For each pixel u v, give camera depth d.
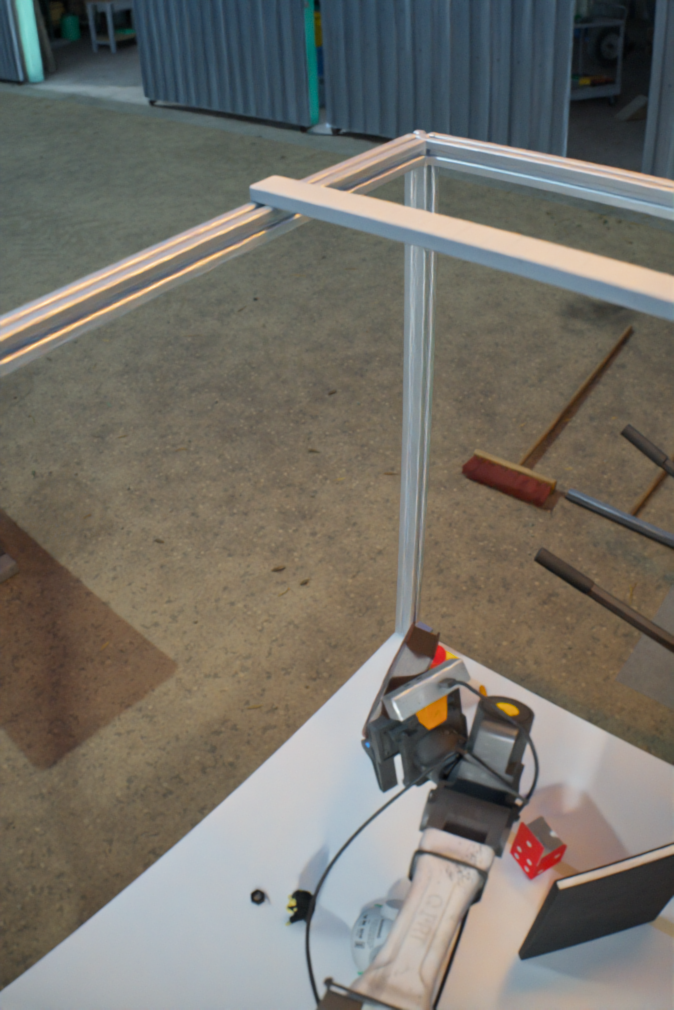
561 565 1.627
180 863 0.972
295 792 1.063
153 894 0.931
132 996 0.804
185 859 0.977
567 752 1.069
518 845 0.913
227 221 0.714
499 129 5.403
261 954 0.851
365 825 0.716
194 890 0.935
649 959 0.774
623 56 8.305
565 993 0.758
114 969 0.836
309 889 0.928
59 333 0.589
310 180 0.785
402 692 0.734
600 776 1.024
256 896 0.924
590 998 0.746
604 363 3.256
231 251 0.702
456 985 0.790
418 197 0.923
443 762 0.724
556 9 4.718
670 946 0.783
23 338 0.565
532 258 0.561
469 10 5.151
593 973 0.774
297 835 1.002
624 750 1.055
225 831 1.014
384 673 1.241
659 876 0.723
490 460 2.744
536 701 1.158
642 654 2.004
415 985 0.466
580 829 0.956
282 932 0.876
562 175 0.782
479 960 0.815
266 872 0.954
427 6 5.365
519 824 0.978
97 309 0.617
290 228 0.752
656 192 0.718
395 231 0.638
